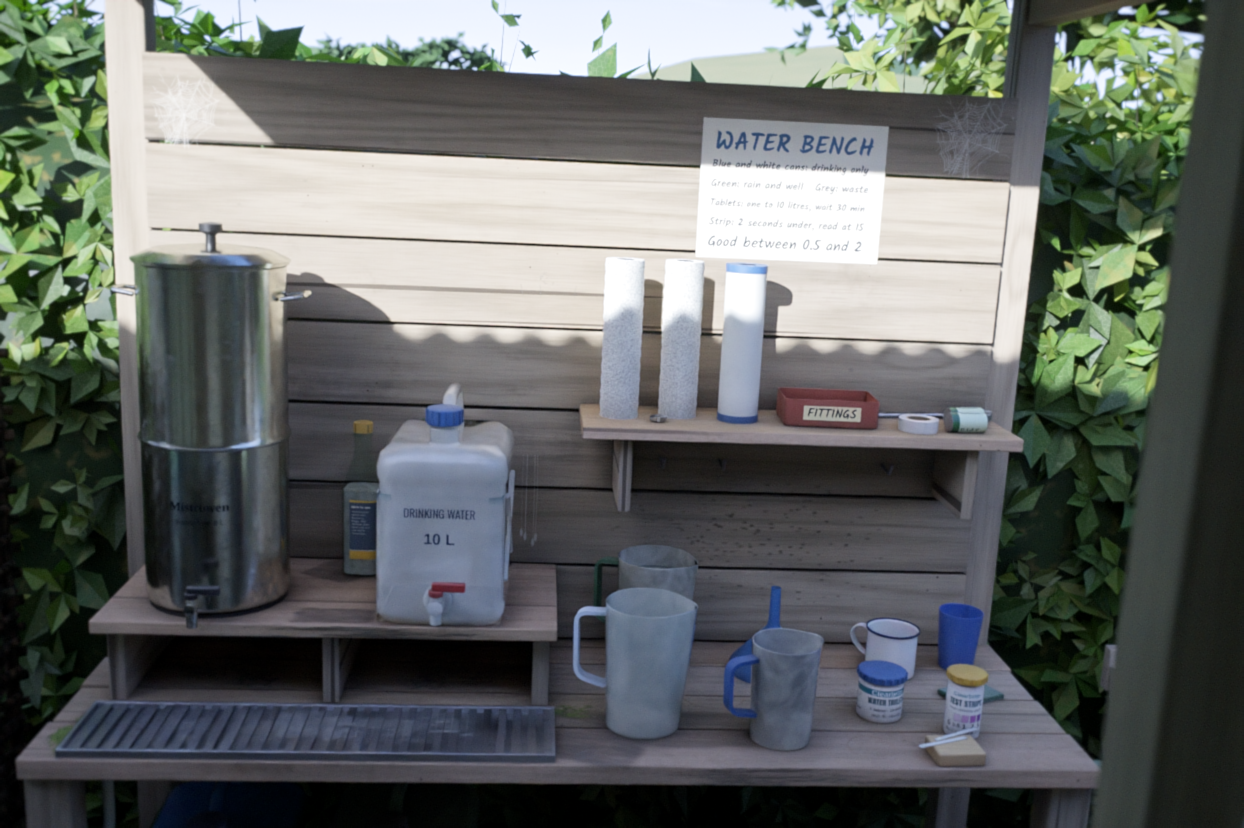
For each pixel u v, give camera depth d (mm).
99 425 2202
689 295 1902
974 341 2055
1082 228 2247
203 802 1992
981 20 2422
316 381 1995
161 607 1800
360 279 1965
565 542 2082
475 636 1793
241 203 1927
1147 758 672
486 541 1762
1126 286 2248
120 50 1888
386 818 1869
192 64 1878
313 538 2052
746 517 2094
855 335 2039
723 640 2154
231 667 1949
